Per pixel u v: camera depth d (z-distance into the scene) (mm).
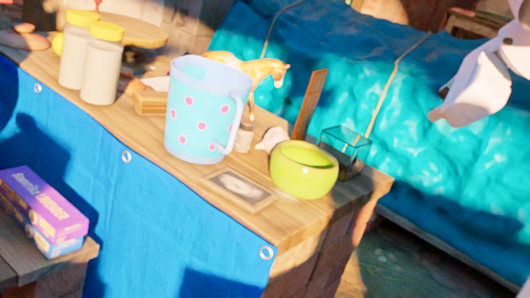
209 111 779
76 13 933
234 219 725
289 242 718
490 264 2076
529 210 2009
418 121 2200
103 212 902
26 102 1023
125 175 838
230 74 886
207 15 2861
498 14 5183
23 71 1006
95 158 901
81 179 943
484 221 2082
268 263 684
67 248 835
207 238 746
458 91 701
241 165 874
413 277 2173
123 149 829
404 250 2366
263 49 2643
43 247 818
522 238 2027
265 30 2657
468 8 6958
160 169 788
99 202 908
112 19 1277
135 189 830
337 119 2371
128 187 839
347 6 2684
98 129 879
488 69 676
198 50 2934
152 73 1212
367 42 2422
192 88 765
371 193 933
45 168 1025
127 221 855
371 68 2293
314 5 2684
